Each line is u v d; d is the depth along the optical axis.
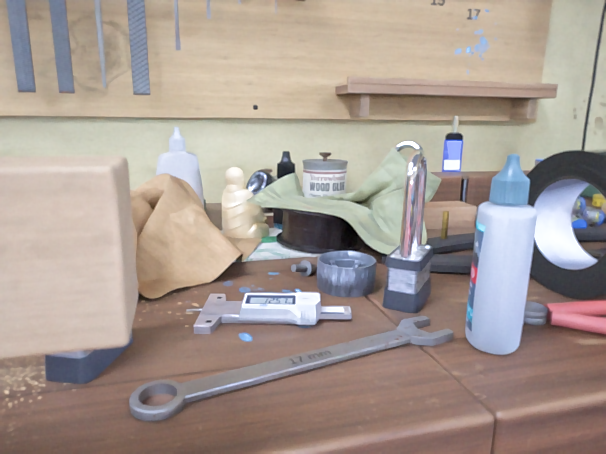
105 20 0.707
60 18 0.660
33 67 0.697
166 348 0.292
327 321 0.333
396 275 0.350
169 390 0.242
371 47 0.826
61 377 0.252
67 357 0.249
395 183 0.551
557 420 0.240
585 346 0.299
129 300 0.142
